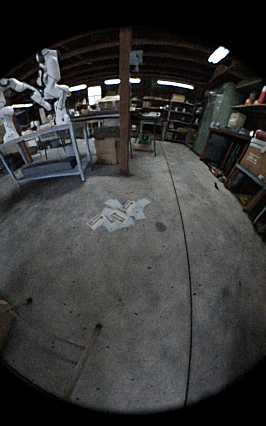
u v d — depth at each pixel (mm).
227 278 498
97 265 566
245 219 862
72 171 1082
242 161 929
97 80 2503
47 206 886
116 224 769
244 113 1103
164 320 387
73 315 382
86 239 675
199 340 306
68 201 935
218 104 1320
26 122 3241
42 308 374
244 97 953
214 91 1318
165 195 1036
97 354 279
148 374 227
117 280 517
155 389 179
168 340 324
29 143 3447
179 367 236
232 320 338
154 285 503
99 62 1944
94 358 265
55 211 842
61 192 1040
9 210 841
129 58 408
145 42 834
